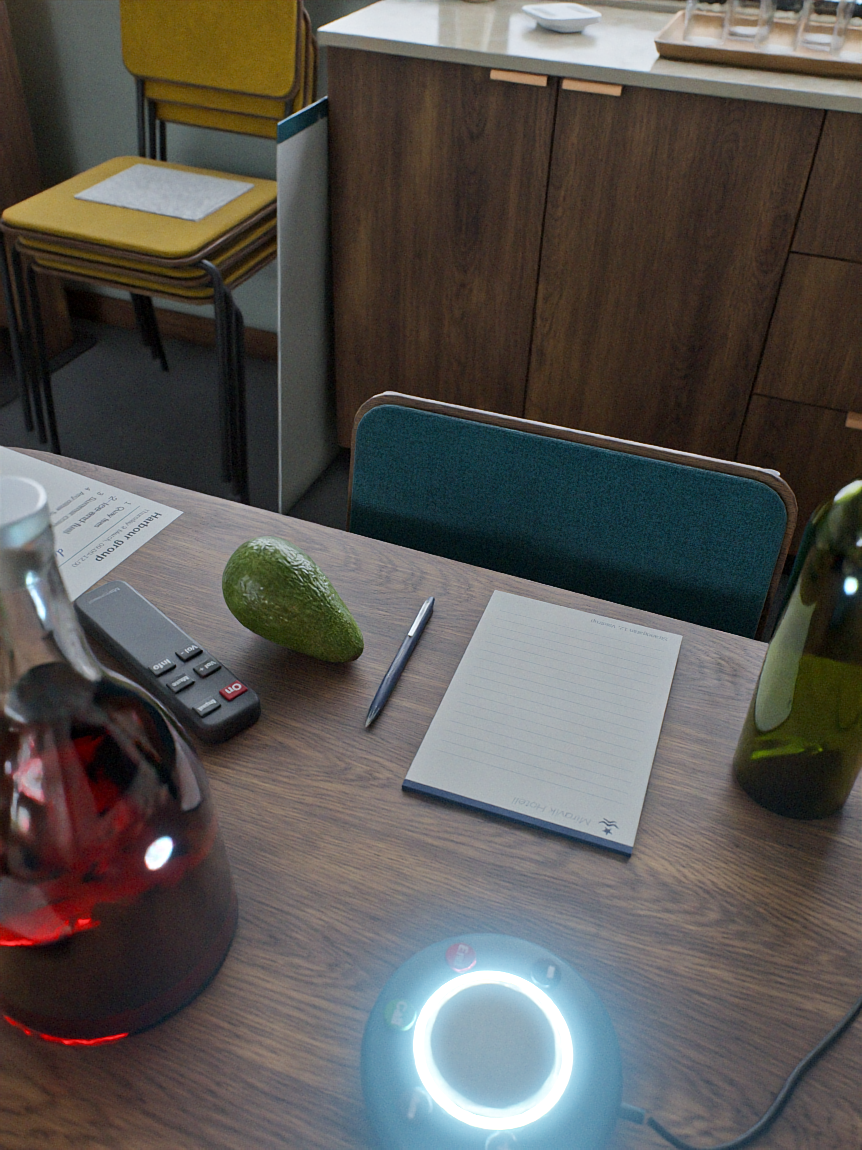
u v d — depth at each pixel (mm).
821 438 1794
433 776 666
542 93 1633
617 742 694
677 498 871
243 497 2154
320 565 837
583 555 921
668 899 605
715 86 1519
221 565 832
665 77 1536
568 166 1683
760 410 1805
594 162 1664
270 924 584
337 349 2054
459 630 781
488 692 726
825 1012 555
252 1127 500
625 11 1871
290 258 1817
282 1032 536
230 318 1911
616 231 1715
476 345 1934
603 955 576
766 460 1855
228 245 1948
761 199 1605
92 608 760
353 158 1810
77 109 2463
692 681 747
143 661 718
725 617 902
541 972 528
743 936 588
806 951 582
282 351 1900
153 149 2232
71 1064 520
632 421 1907
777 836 643
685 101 1565
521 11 1844
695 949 581
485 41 1657
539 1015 509
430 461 931
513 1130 471
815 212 1588
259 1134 497
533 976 527
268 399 2519
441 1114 475
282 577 718
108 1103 506
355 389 2094
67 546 844
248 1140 495
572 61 1574
